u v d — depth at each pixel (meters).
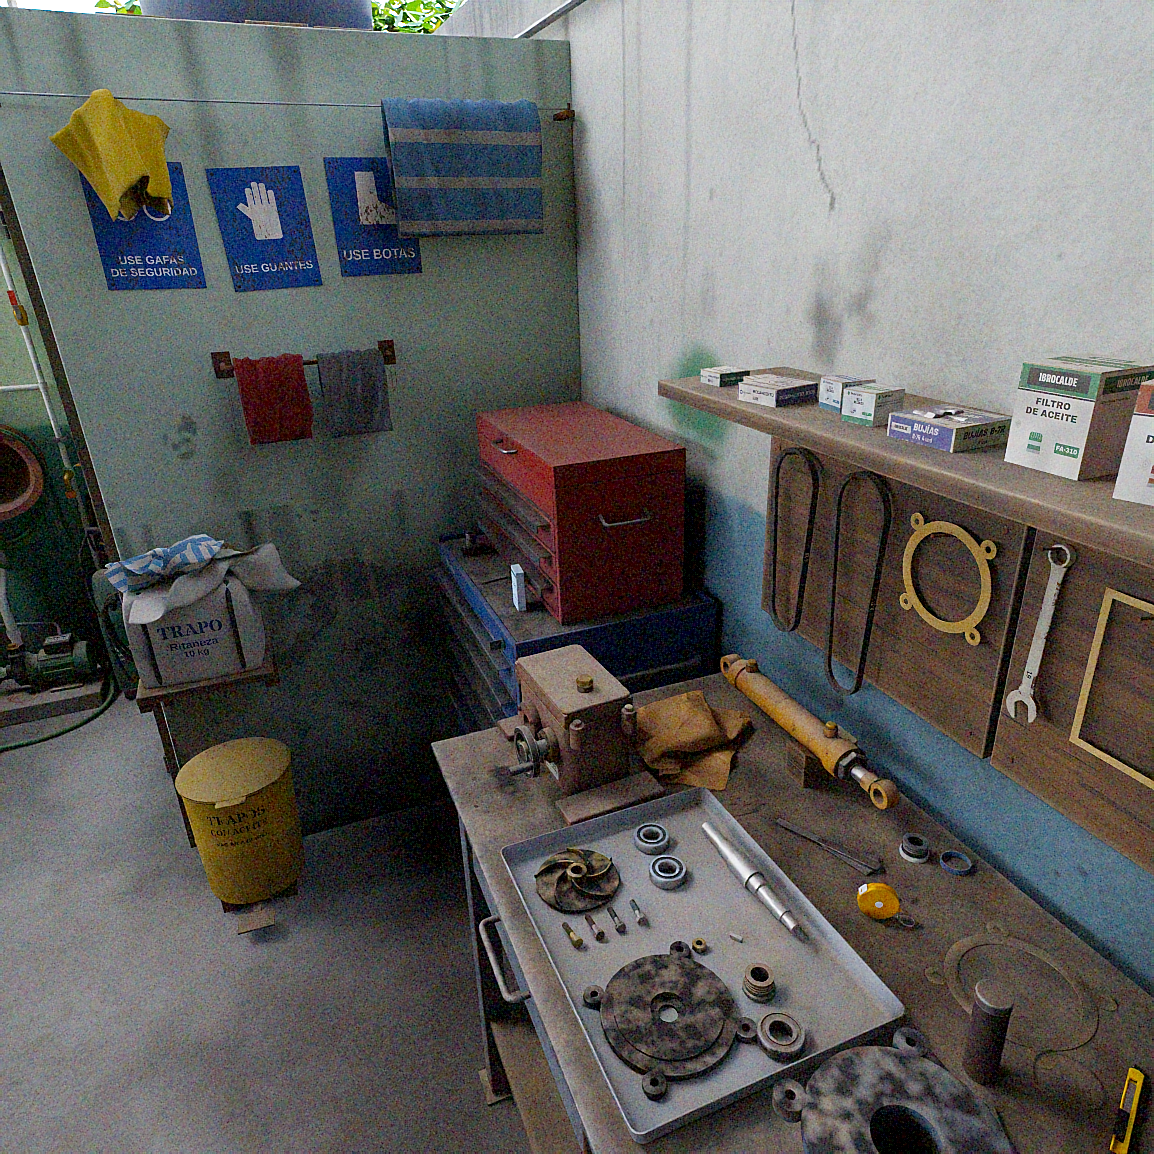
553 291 2.227
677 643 1.788
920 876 1.149
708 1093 0.875
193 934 2.225
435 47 1.927
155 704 2.333
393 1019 1.961
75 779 2.884
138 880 2.420
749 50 1.391
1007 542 1.047
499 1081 1.771
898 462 0.877
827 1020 0.948
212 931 2.231
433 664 2.504
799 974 1.004
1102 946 1.058
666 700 1.503
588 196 2.082
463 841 1.530
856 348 1.270
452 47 1.940
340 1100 1.791
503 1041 1.650
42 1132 1.768
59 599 3.446
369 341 2.101
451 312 2.149
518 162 1.977
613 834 1.240
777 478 1.451
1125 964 1.033
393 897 2.312
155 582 1.896
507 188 1.982
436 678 2.526
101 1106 1.809
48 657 3.271
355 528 2.262
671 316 1.792
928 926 1.070
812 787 1.331
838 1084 0.697
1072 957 1.023
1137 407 0.697
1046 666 1.027
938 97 1.058
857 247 1.232
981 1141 0.655
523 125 1.955
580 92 2.021
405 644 2.445
